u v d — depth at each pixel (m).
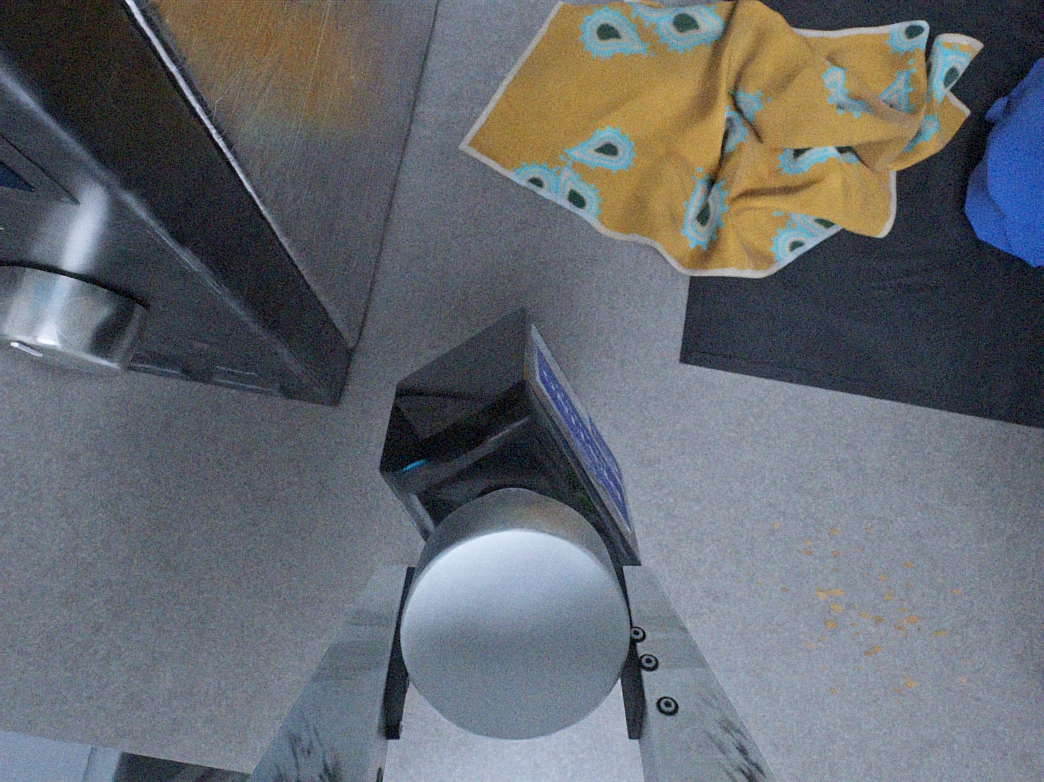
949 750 0.363
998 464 0.397
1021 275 0.421
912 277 0.417
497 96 0.425
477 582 0.126
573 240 0.411
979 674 0.372
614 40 0.428
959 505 0.390
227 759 0.345
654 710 0.123
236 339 0.256
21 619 0.353
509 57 0.434
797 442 0.393
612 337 0.400
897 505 0.389
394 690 0.127
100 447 0.372
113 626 0.355
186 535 0.365
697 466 0.387
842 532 0.384
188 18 0.157
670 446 0.389
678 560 0.376
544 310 0.401
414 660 0.128
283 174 0.229
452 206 0.412
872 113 0.382
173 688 0.350
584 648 0.128
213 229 0.190
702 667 0.131
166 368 0.325
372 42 0.302
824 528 0.384
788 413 0.396
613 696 0.360
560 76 0.431
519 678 0.129
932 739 0.364
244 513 0.369
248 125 0.197
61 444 0.372
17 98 0.118
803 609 0.374
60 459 0.370
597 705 0.130
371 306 0.396
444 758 0.350
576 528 0.133
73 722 0.345
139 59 0.144
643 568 0.152
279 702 0.351
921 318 0.411
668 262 0.412
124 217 0.160
